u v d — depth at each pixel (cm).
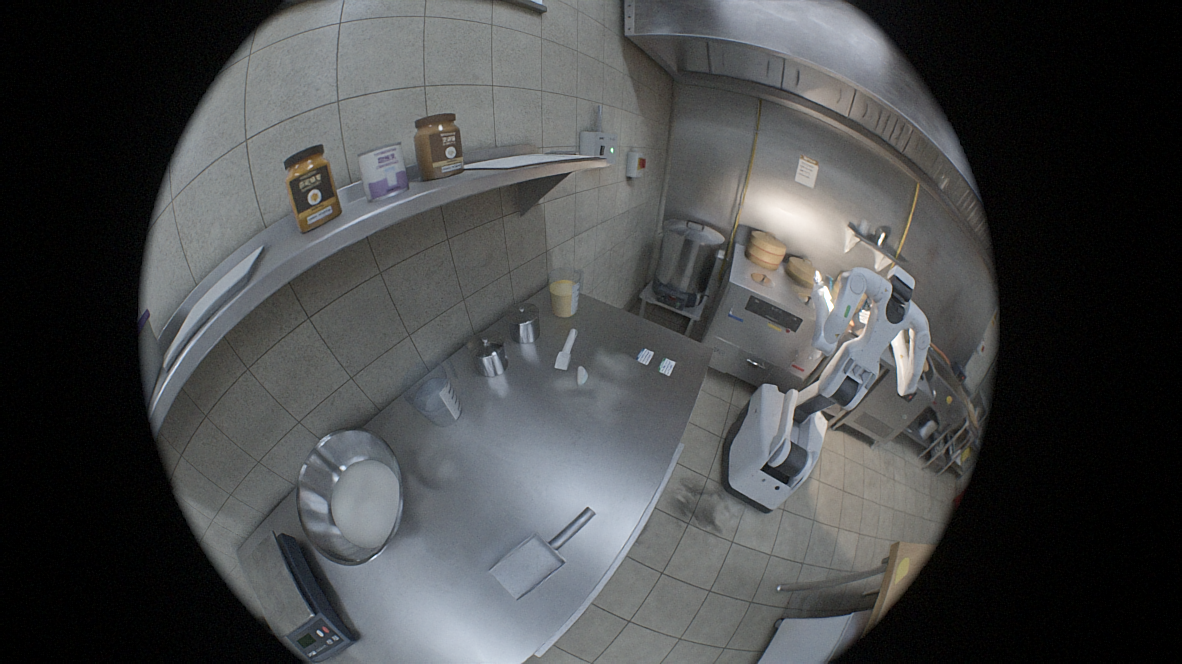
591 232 121.8
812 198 114.7
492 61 42.0
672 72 103.8
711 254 153.9
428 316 65.1
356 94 24.3
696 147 150.1
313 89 16.2
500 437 56.7
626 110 99.5
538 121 65.3
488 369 68.0
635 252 189.0
